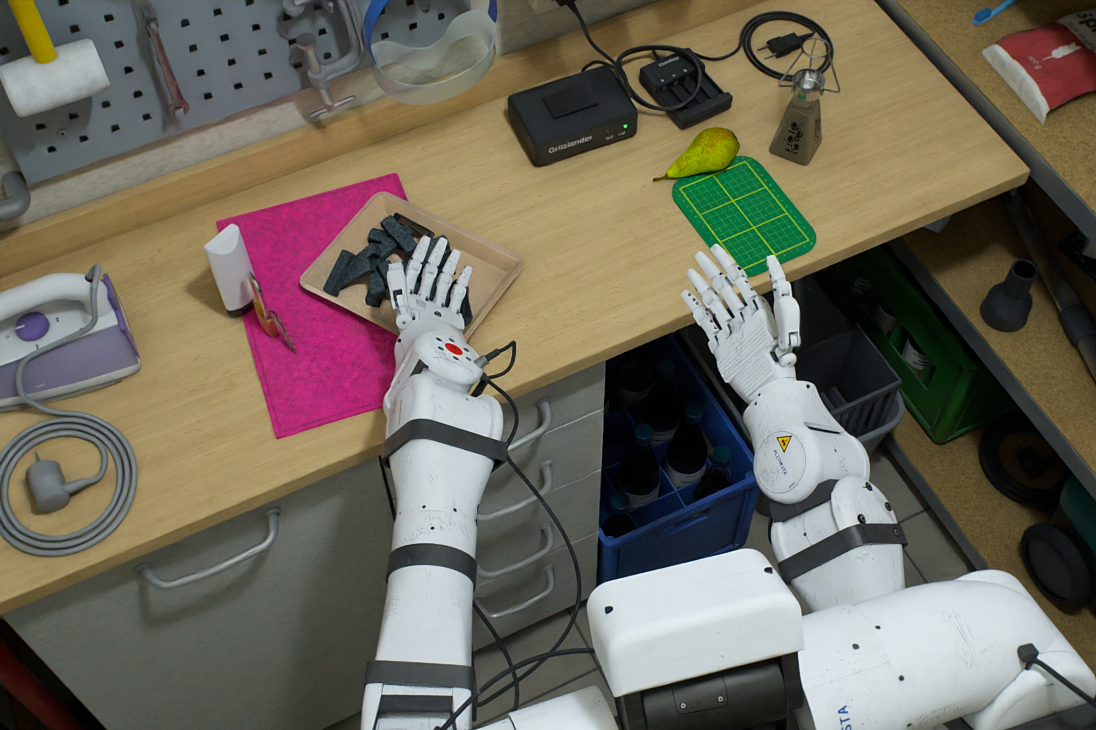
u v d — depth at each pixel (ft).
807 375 7.549
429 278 5.042
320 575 5.741
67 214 5.315
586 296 5.309
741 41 6.080
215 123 5.350
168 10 4.756
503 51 5.784
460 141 5.776
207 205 5.591
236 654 5.960
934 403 7.680
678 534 7.271
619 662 2.633
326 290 5.244
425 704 3.645
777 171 5.663
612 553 6.988
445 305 5.143
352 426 4.986
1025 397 6.417
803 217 5.509
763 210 5.532
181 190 5.467
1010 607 2.975
